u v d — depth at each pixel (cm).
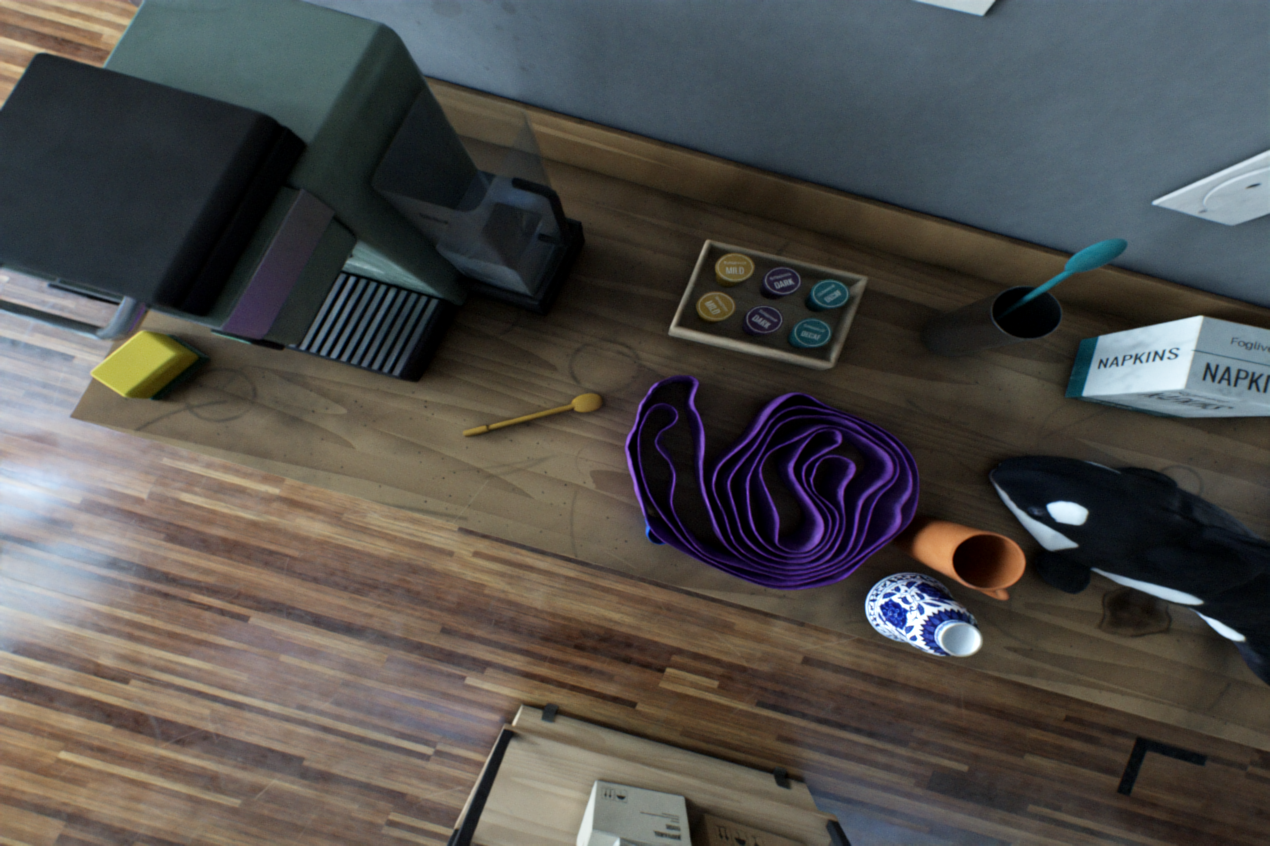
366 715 128.1
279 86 23.1
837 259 47.0
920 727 130.6
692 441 45.4
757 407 45.7
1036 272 43.3
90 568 129.7
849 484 44.9
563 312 46.1
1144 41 22.6
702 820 113.4
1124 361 41.6
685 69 32.0
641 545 44.5
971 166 33.6
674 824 105.9
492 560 131.8
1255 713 44.4
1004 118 29.0
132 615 128.9
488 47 35.1
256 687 128.2
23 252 19.8
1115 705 44.2
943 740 130.4
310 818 125.9
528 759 114.8
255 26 23.3
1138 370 40.1
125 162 20.2
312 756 127.1
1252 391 36.4
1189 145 27.4
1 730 126.2
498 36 33.7
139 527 130.7
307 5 23.5
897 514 40.8
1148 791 130.4
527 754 114.9
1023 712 131.4
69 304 134.9
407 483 44.6
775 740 129.6
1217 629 43.6
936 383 46.2
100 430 132.5
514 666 129.8
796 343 43.4
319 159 23.2
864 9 24.8
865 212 41.3
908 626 37.4
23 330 134.1
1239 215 30.8
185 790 125.9
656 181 45.7
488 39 34.3
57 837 124.5
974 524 45.3
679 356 45.9
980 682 131.8
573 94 37.6
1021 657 44.4
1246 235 32.9
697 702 130.0
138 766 126.1
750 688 130.5
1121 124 27.2
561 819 113.9
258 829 125.5
